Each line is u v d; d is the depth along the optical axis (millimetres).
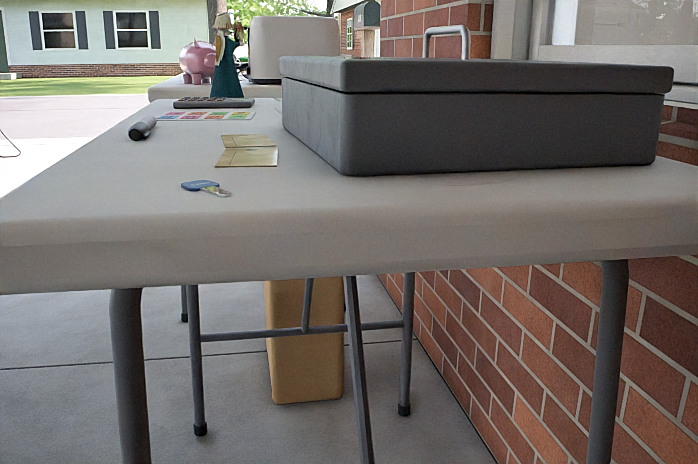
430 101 440
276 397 1433
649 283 748
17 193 388
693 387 676
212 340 1237
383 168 446
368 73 420
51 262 326
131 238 331
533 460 1082
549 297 1004
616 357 557
